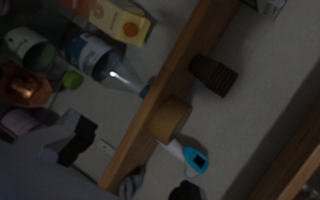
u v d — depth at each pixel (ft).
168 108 1.751
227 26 2.172
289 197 1.540
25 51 1.568
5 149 0.240
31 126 2.235
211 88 1.790
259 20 2.118
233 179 2.346
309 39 2.066
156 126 1.741
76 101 2.539
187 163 2.113
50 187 0.246
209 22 1.656
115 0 1.952
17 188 0.222
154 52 2.322
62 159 0.384
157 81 1.596
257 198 1.973
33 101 2.041
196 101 2.311
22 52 1.569
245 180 2.326
